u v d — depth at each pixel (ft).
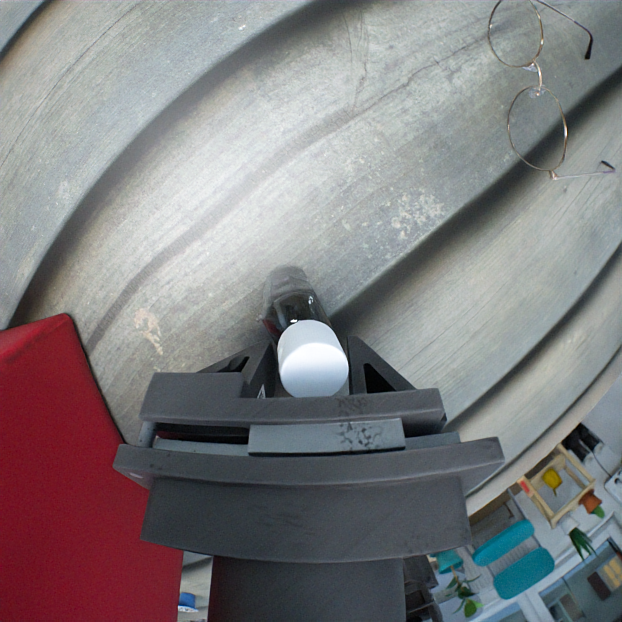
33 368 0.394
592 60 0.438
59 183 0.451
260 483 0.206
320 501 0.203
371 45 0.436
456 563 3.325
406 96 0.480
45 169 0.434
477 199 0.566
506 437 0.857
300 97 0.465
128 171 0.471
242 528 0.190
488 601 4.348
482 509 6.078
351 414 0.244
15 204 0.442
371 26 0.420
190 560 0.925
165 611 0.515
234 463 0.220
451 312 0.650
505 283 0.644
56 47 0.338
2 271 0.483
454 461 0.200
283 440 0.241
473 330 0.676
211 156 0.485
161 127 0.452
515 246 0.614
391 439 0.231
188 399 0.269
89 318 0.554
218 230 0.533
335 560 0.168
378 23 0.418
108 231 0.502
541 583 3.984
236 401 0.264
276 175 0.512
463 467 0.195
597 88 0.473
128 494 0.599
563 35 0.415
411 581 0.696
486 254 0.612
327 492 0.208
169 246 0.531
